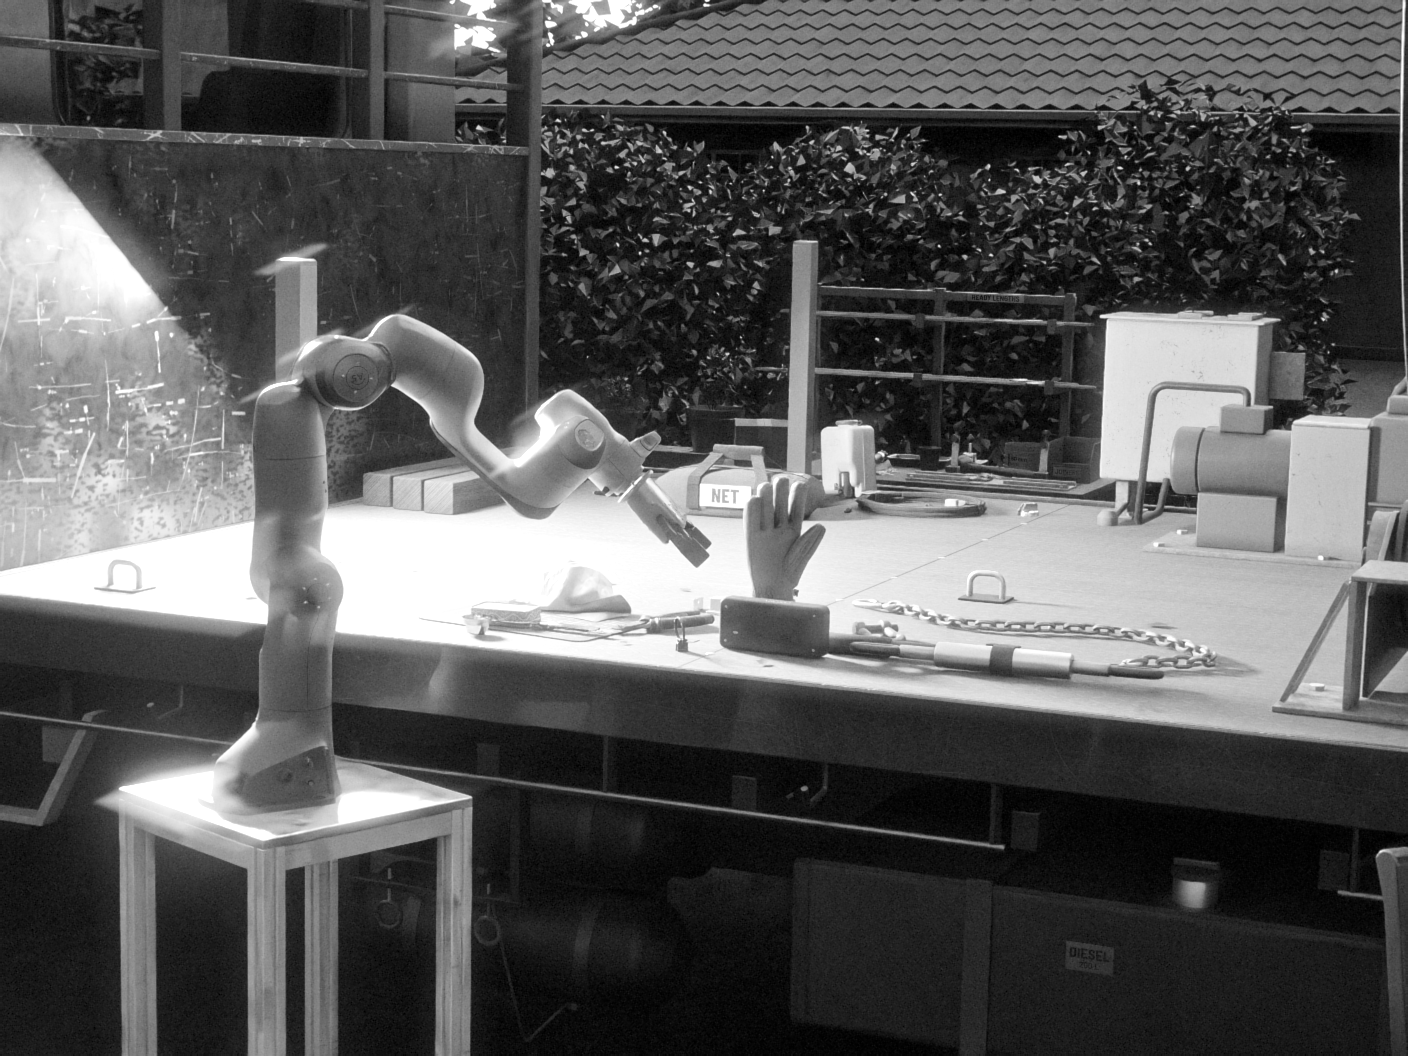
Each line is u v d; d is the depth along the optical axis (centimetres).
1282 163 1222.2
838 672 388.7
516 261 643.7
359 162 569.6
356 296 573.0
